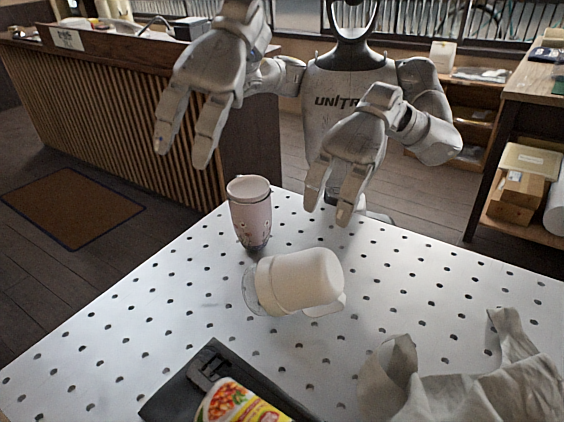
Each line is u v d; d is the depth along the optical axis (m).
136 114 2.106
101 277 1.909
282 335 0.630
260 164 2.194
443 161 0.686
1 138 3.395
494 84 2.198
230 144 1.915
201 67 0.456
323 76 0.786
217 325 0.653
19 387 0.581
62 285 1.879
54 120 2.807
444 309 0.655
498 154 1.661
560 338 0.599
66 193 2.572
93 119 2.426
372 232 0.831
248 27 0.474
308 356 0.596
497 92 2.435
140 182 2.499
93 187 2.618
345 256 0.774
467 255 0.758
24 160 3.017
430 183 2.443
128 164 2.490
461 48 2.430
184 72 0.457
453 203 2.256
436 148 0.663
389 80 0.768
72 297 1.811
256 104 1.985
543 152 2.129
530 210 1.785
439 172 2.546
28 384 0.584
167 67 1.733
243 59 0.465
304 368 0.580
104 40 1.905
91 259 2.023
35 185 2.681
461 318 0.653
